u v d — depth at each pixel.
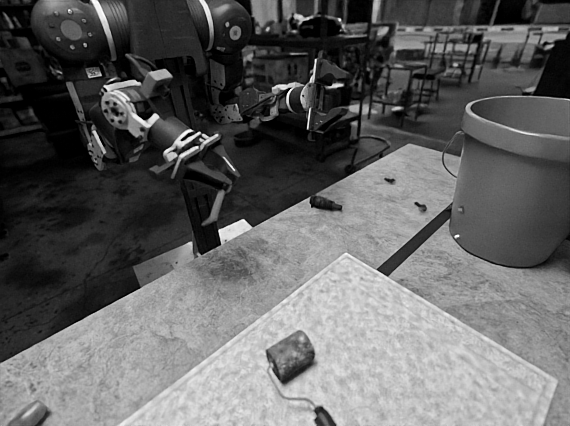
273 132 3.362
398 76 6.149
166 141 0.431
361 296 0.528
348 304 0.515
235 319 0.505
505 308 0.499
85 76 0.529
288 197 2.260
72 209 2.257
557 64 2.594
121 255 1.781
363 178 0.911
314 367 0.426
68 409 0.398
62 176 2.768
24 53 2.631
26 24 3.718
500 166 0.485
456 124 3.482
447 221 0.708
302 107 0.616
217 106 0.797
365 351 0.443
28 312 1.454
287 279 0.576
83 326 0.507
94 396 0.410
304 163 2.763
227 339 0.474
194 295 0.553
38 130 4.063
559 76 2.614
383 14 8.387
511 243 0.540
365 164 2.685
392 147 2.988
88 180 2.670
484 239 0.569
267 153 3.006
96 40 0.508
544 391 0.386
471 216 0.573
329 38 2.449
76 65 0.524
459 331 0.463
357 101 4.587
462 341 0.449
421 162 0.986
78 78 0.527
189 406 0.391
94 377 0.433
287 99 0.640
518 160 0.460
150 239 1.900
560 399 0.381
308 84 0.593
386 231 0.687
